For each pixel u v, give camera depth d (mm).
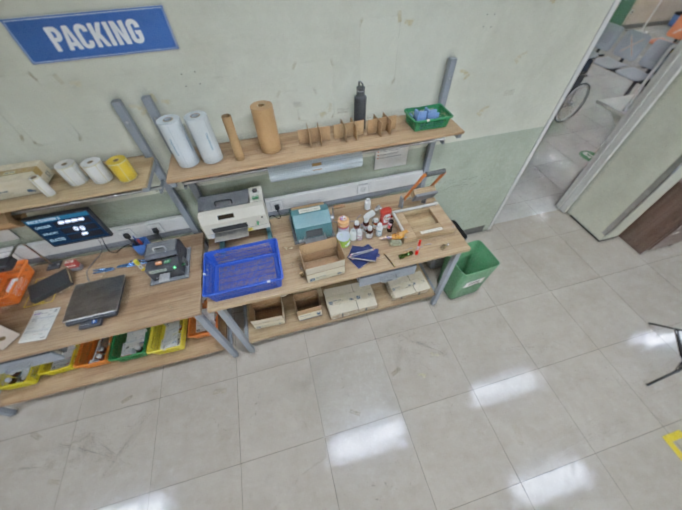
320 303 2312
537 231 3231
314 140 1676
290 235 2092
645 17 7694
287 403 2185
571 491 1834
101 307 1698
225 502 1833
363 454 1978
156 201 1896
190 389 2259
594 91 5419
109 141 1548
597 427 2049
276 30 1373
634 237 3017
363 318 2610
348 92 1685
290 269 1903
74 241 1734
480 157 2367
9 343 1613
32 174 1397
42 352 1608
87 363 2215
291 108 1669
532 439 2013
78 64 1277
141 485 1892
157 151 1655
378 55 1575
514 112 2109
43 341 1621
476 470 1911
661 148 2434
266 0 1281
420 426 2075
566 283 2800
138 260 1959
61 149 1516
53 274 1868
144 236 2046
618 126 2667
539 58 1835
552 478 1877
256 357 2407
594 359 2345
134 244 1954
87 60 1275
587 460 1932
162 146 1641
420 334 2506
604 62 5175
